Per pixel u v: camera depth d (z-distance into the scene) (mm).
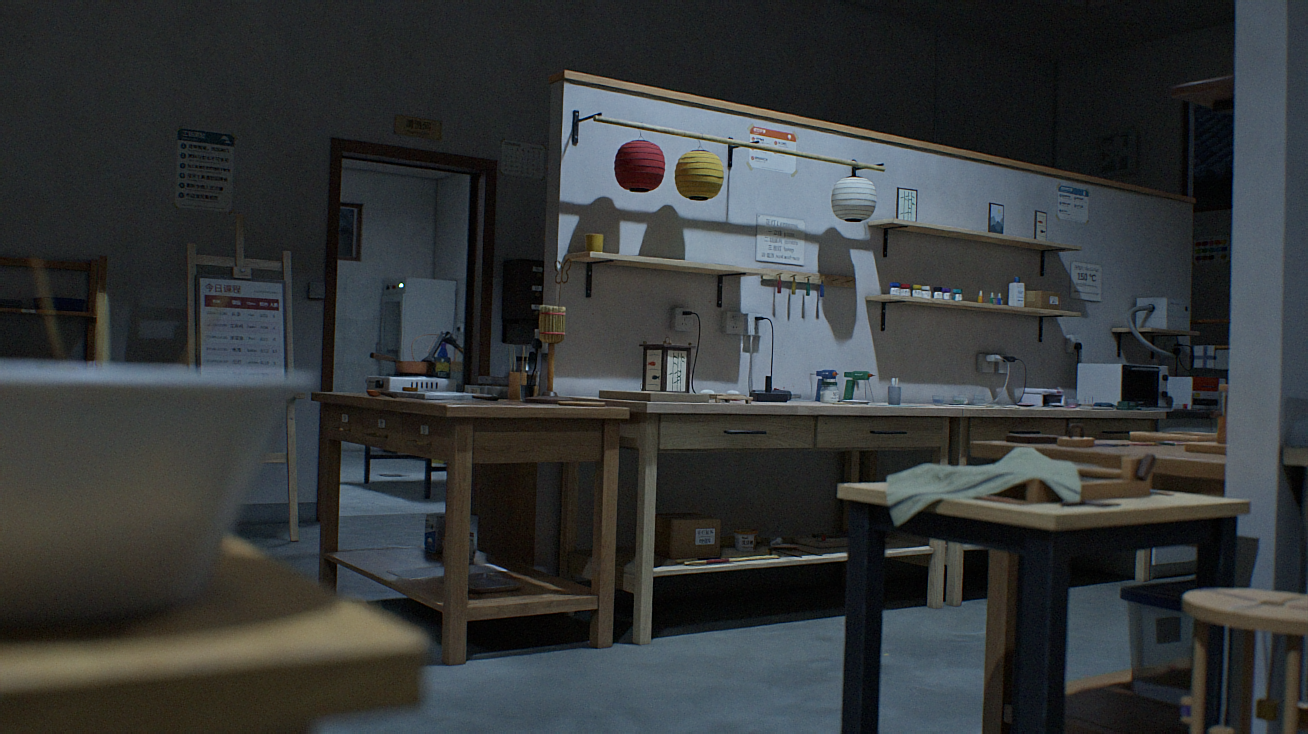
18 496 511
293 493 5875
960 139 9550
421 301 11829
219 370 5770
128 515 544
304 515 6580
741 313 4779
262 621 576
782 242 4933
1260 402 2131
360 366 12109
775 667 3629
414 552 4562
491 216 7196
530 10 7341
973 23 9088
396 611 4262
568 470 4291
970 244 5592
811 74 8645
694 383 4693
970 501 1914
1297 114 2130
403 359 11729
